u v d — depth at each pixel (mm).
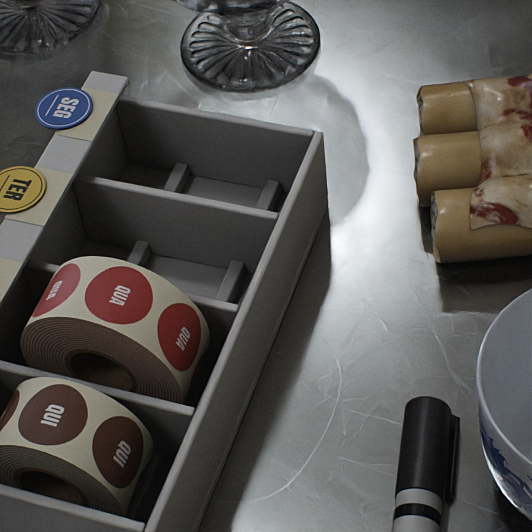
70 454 453
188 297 493
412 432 497
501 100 583
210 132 579
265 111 638
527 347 495
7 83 667
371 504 498
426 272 566
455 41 657
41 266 526
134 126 593
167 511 456
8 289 505
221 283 555
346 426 521
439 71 645
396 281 565
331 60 657
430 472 485
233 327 499
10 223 526
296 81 649
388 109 631
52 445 454
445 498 497
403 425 505
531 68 640
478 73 641
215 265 569
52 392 467
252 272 564
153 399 481
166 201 547
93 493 464
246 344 510
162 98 650
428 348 541
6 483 482
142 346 473
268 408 529
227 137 578
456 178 568
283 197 593
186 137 587
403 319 552
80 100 566
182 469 463
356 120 628
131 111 586
